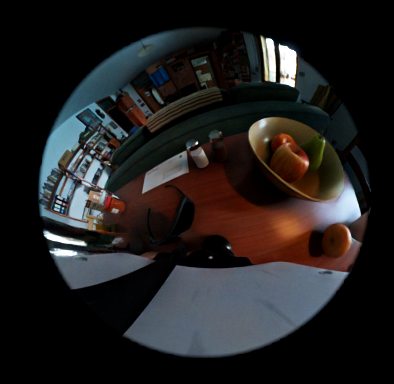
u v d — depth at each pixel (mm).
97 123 1078
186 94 2527
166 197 241
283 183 90
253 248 129
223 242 142
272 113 218
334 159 59
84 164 867
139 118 2634
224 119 265
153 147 343
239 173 196
